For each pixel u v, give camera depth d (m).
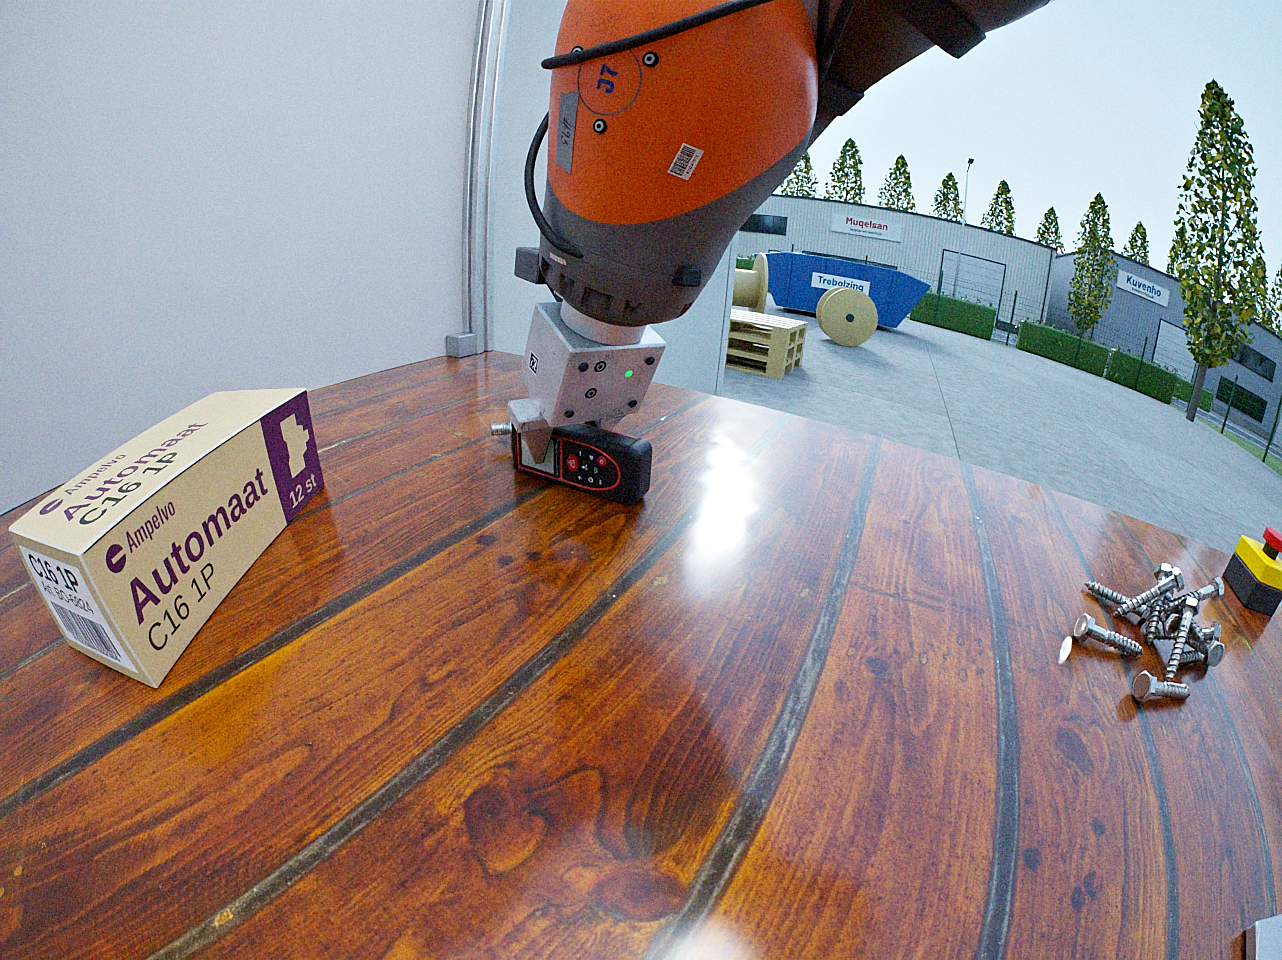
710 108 0.148
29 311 0.189
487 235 0.717
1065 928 0.060
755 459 0.438
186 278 0.363
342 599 0.227
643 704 0.189
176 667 0.152
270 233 0.442
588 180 0.187
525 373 0.314
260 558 0.244
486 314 0.775
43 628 0.124
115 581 0.121
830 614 0.246
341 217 0.522
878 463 0.449
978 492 0.399
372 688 0.178
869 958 0.081
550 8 0.753
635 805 0.144
